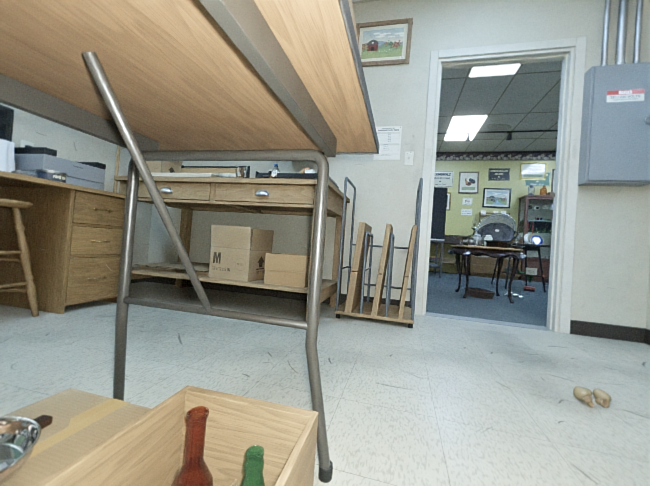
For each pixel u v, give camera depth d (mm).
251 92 489
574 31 2123
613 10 2071
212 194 1969
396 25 2426
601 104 1969
